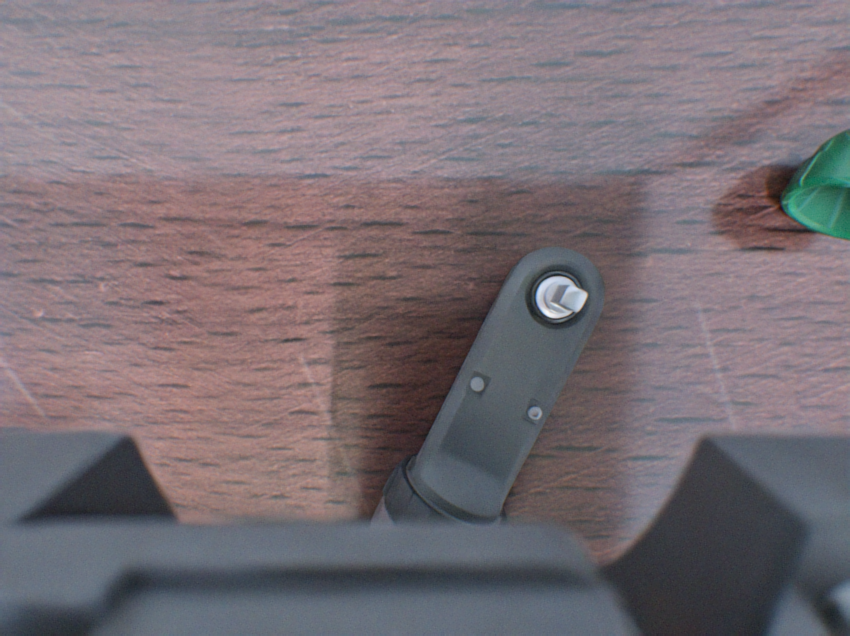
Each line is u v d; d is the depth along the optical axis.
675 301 0.131
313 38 0.133
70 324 0.142
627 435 0.134
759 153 0.128
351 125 0.134
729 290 0.130
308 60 0.134
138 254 0.140
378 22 0.132
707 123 0.128
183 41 0.136
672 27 0.128
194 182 0.138
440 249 0.135
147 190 0.139
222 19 0.135
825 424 0.131
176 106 0.137
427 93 0.132
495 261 0.134
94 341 0.142
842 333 0.129
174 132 0.137
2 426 0.146
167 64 0.136
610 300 0.132
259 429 0.141
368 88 0.133
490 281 0.134
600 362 0.134
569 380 0.134
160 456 0.143
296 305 0.138
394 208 0.135
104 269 0.141
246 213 0.137
